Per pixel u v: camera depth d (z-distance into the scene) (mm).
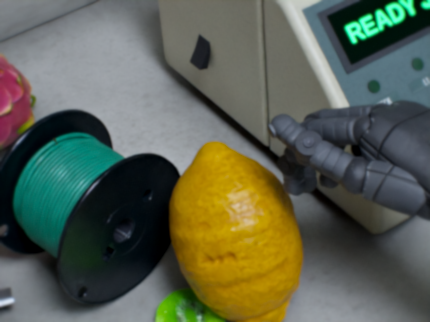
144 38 946
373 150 578
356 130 585
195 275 661
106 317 716
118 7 984
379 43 720
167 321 702
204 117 861
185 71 867
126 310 720
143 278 734
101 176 662
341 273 730
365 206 724
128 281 725
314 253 745
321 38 707
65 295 733
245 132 844
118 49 936
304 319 703
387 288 718
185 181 662
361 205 728
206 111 866
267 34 736
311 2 710
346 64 709
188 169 666
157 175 700
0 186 701
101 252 692
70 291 686
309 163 594
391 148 572
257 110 794
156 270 744
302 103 736
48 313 723
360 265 734
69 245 667
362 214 731
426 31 734
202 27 811
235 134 843
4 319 722
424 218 574
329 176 589
